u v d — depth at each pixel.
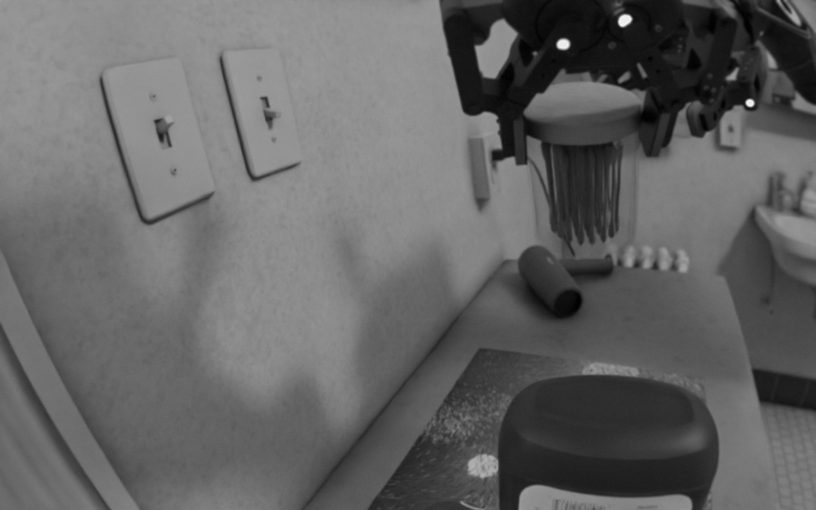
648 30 0.143
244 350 0.417
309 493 0.533
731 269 1.418
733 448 0.451
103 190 0.272
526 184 1.181
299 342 0.483
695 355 0.612
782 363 1.467
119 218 0.288
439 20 0.642
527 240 1.242
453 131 0.738
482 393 0.634
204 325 0.373
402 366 0.690
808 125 0.964
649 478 0.179
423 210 0.681
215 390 0.393
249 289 0.411
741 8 0.210
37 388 0.239
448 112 0.712
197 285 0.360
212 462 0.400
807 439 1.355
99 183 0.268
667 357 0.622
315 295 0.494
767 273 1.342
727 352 0.601
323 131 0.459
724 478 0.422
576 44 0.152
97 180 0.266
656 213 1.471
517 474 0.213
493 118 0.905
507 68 0.195
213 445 0.399
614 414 0.198
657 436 0.180
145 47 0.265
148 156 0.290
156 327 0.332
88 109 0.244
